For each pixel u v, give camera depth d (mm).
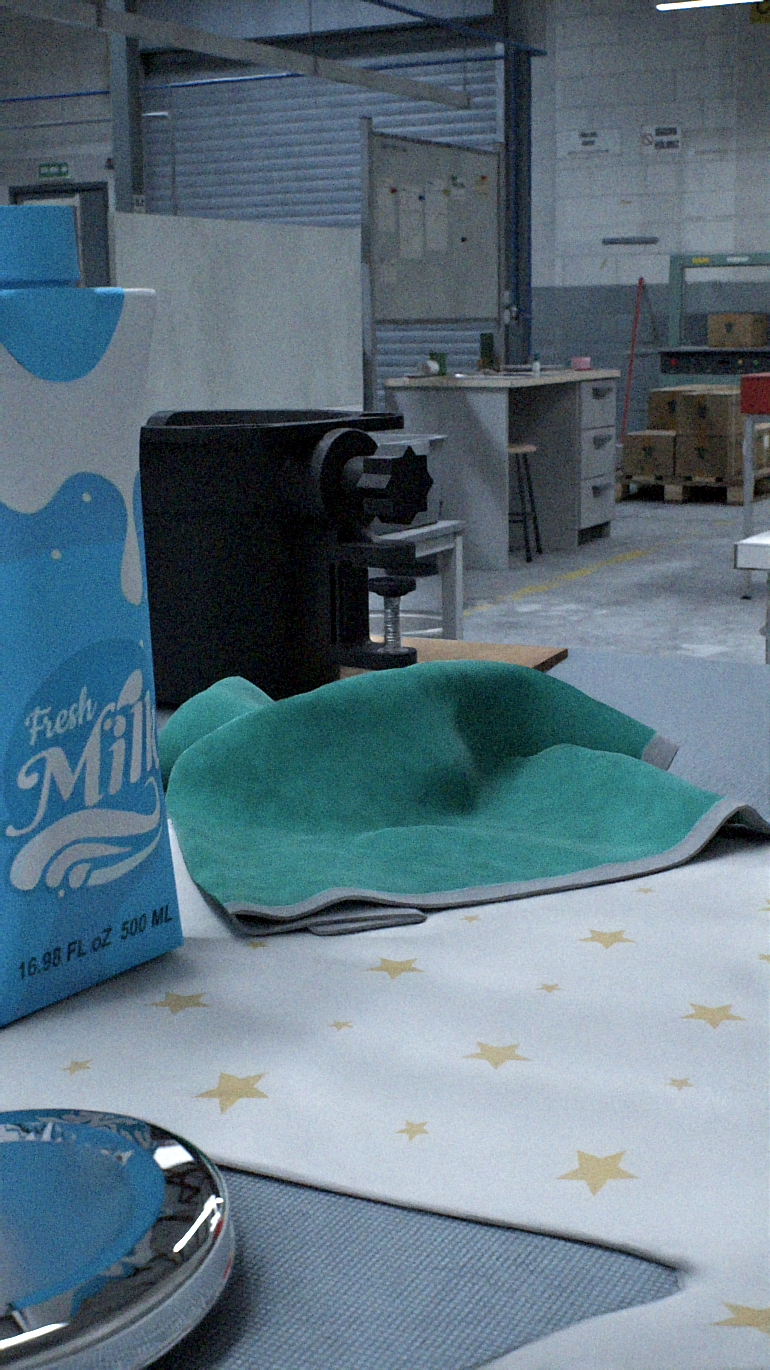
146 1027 336
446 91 8608
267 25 13005
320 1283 250
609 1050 322
